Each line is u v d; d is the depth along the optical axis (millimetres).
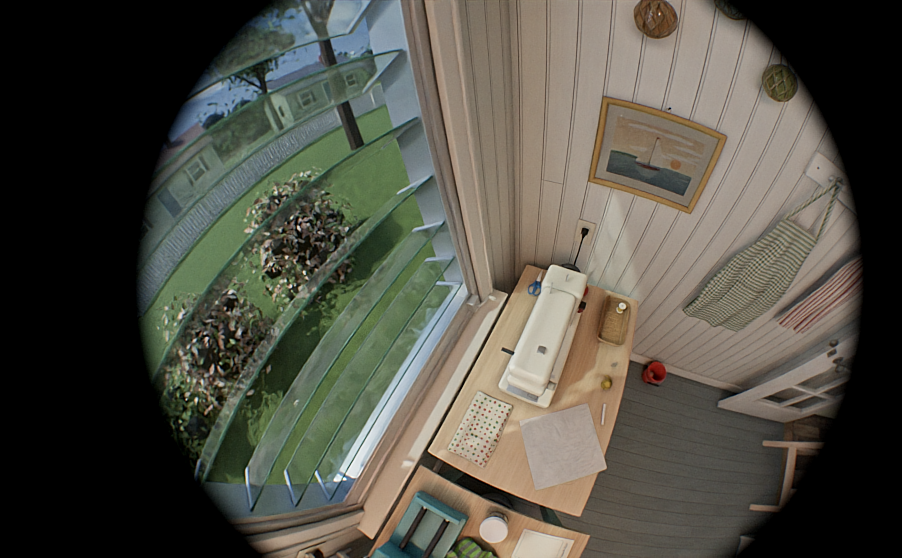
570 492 528
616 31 340
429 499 498
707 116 387
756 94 261
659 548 670
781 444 702
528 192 870
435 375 760
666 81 382
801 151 262
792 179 328
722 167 457
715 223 587
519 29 423
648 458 1059
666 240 739
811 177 271
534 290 965
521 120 655
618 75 432
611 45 376
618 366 758
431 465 1017
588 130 593
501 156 685
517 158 774
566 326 581
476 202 609
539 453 611
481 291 871
